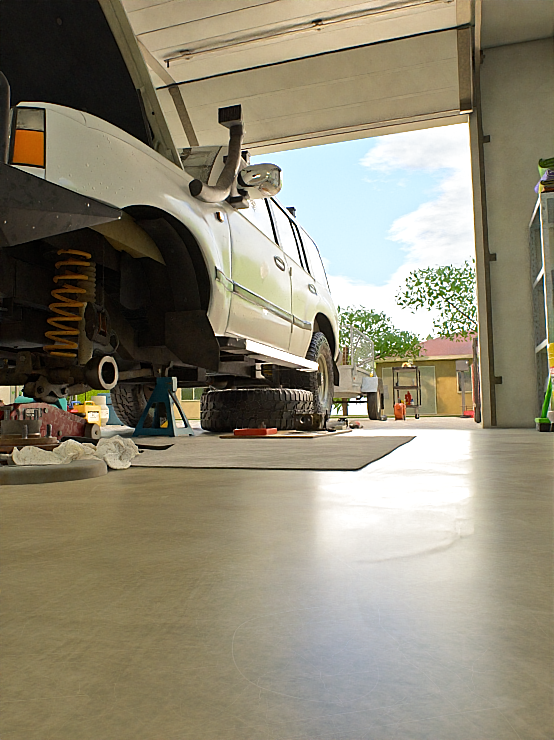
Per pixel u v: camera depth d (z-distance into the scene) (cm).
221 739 20.9
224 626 32.3
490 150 397.9
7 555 49.5
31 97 285.1
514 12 365.8
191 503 78.1
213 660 27.8
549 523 59.9
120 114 279.8
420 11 349.1
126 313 311.8
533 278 381.2
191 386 533.6
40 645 29.8
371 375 911.9
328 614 34.0
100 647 29.5
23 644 29.9
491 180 396.5
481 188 388.4
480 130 391.0
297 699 23.8
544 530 56.5
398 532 57.1
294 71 402.7
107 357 234.0
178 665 27.3
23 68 275.5
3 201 160.3
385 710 22.8
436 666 26.7
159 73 410.0
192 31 365.2
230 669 26.8
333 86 405.5
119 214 200.4
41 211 171.6
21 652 28.9
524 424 380.0
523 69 394.4
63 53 266.4
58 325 244.0
